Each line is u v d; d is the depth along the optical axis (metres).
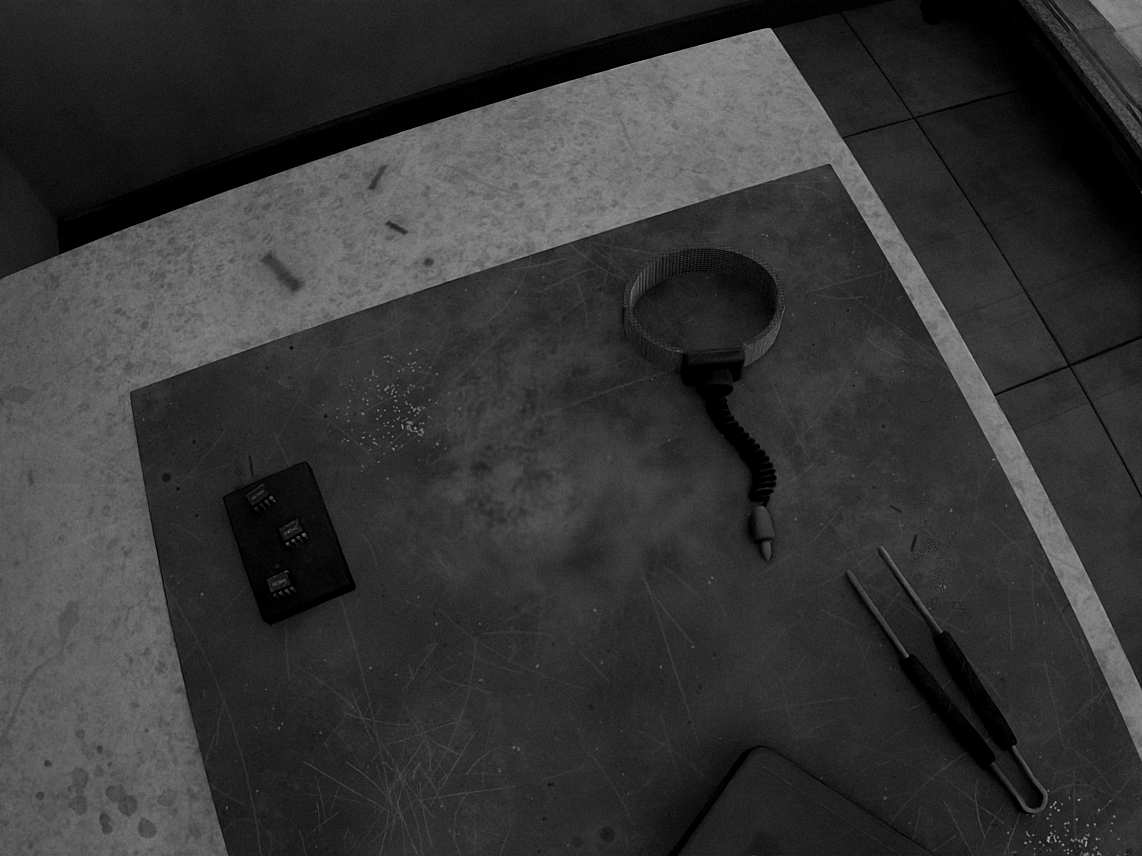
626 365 0.452
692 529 0.419
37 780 0.384
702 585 0.408
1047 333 1.320
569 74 1.517
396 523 0.426
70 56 1.159
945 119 1.481
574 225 0.487
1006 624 0.394
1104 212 1.400
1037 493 0.419
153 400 0.456
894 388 0.441
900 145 1.462
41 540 0.431
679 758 0.380
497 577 0.414
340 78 1.379
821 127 0.507
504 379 0.452
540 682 0.395
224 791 0.380
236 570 0.420
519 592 0.411
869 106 1.496
